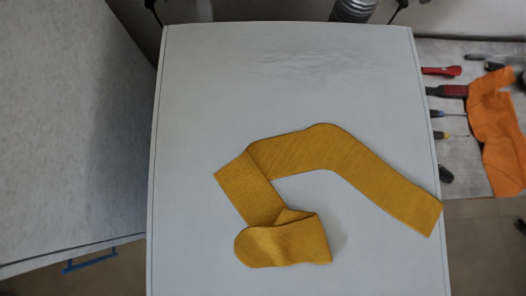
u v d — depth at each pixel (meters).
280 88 0.568
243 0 0.835
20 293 1.543
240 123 0.551
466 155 0.867
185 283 0.479
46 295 1.541
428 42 0.972
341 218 0.507
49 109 0.441
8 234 0.351
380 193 0.513
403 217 0.501
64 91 0.481
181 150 0.538
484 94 0.919
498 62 0.955
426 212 0.503
